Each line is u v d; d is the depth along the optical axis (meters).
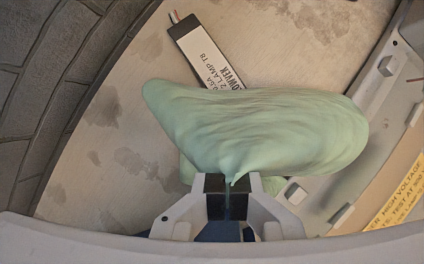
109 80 0.307
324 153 0.137
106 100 0.311
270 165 0.102
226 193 0.095
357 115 0.181
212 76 0.261
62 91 0.280
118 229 0.330
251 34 0.279
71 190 0.334
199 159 0.119
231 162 0.097
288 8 0.269
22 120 0.236
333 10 0.261
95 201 0.330
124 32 0.315
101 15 0.245
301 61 0.275
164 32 0.292
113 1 0.244
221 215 0.092
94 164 0.323
